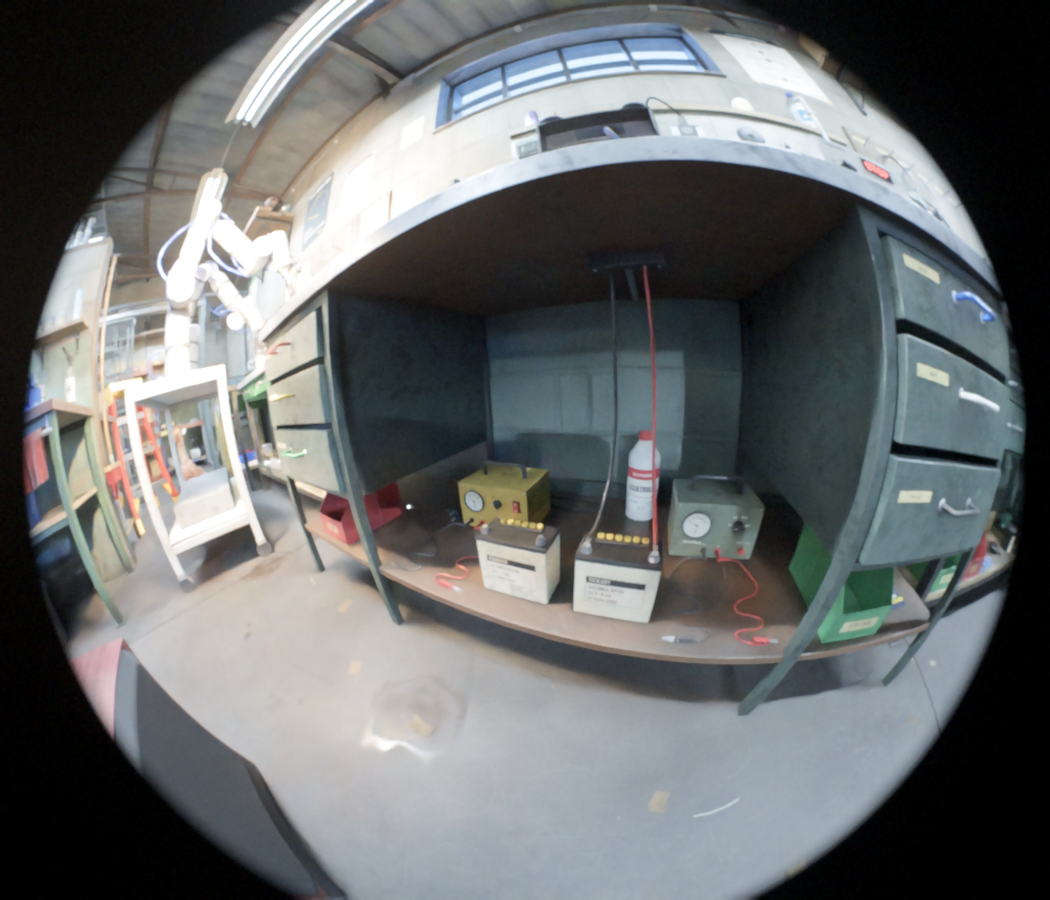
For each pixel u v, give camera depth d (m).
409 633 0.609
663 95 0.387
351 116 0.911
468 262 0.448
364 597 0.725
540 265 0.491
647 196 0.231
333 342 0.453
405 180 0.914
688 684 0.402
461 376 0.869
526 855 0.113
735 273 0.416
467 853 0.111
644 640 0.366
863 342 0.159
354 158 0.988
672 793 0.185
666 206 0.245
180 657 0.242
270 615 0.562
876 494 0.151
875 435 0.149
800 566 0.375
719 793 0.148
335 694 0.387
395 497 0.839
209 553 0.769
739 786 0.142
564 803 0.211
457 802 0.210
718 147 0.123
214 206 0.370
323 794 0.149
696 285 0.542
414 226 0.288
